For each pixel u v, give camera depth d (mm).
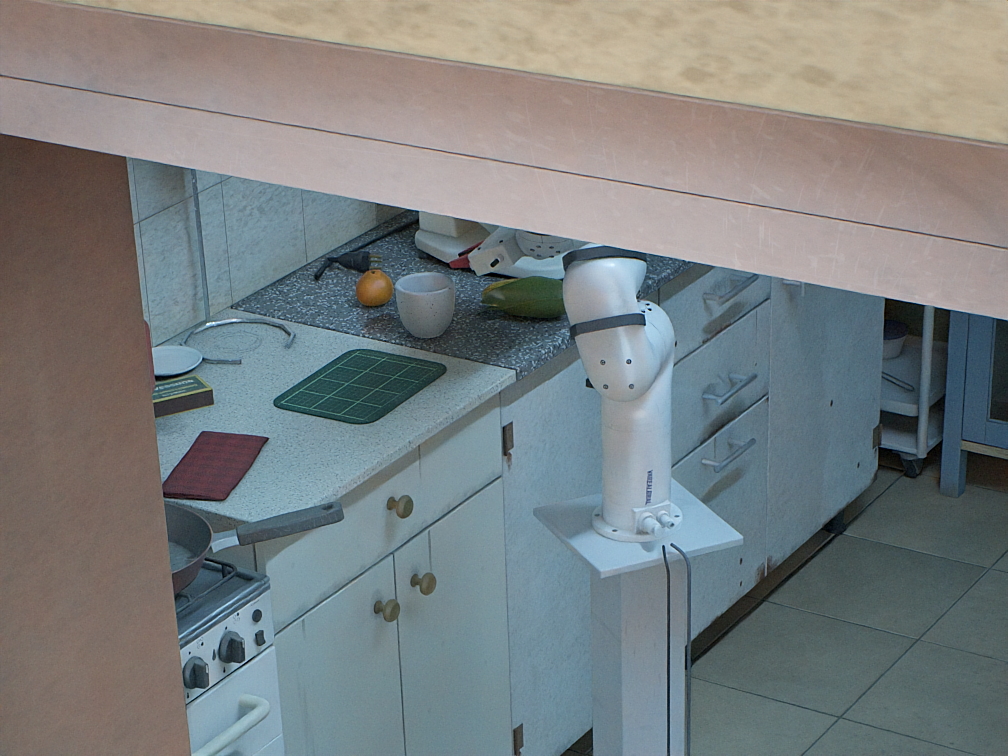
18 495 1142
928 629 4936
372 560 3726
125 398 1187
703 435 4537
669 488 3583
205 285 4033
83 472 1175
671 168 813
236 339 4023
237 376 3898
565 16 817
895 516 5345
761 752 4577
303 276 4241
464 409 3780
